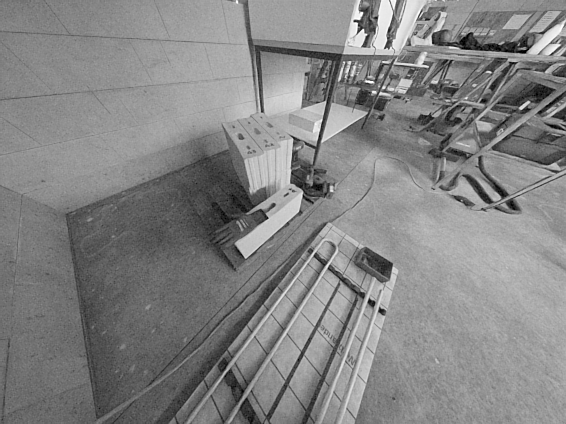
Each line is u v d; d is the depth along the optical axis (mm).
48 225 754
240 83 1275
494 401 511
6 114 619
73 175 848
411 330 629
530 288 773
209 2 881
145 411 459
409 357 573
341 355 546
